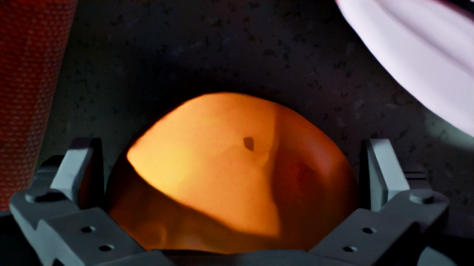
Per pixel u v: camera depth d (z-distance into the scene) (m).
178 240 0.228
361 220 0.184
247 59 0.262
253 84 0.264
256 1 0.256
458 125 0.246
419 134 0.263
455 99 0.242
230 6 0.258
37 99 0.245
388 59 0.242
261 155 0.225
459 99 0.242
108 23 0.263
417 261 0.191
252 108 0.235
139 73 0.267
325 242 0.175
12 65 0.233
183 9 0.259
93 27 0.264
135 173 0.233
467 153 0.263
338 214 0.231
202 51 0.263
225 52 0.262
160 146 0.231
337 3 0.242
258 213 0.222
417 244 0.189
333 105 0.263
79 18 0.264
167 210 0.227
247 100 0.239
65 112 0.273
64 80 0.270
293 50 0.259
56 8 0.237
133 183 0.232
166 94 0.268
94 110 0.272
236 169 0.223
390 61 0.242
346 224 0.182
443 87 0.241
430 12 0.236
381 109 0.262
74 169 0.224
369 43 0.242
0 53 0.230
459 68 0.239
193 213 0.225
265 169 0.224
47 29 0.237
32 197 0.203
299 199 0.225
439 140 0.263
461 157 0.264
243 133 0.227
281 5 0.256
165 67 0.265
